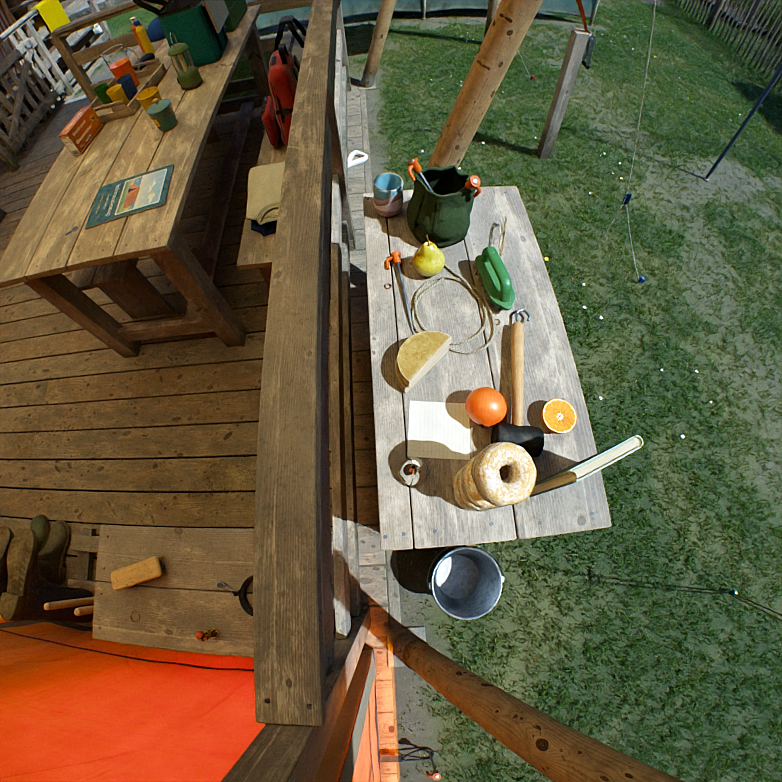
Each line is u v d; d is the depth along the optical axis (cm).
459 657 118.5
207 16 133.9
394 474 72.0
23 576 90.5
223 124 253.4
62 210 114.7
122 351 170.3
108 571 91.2
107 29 361.1
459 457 72.4
